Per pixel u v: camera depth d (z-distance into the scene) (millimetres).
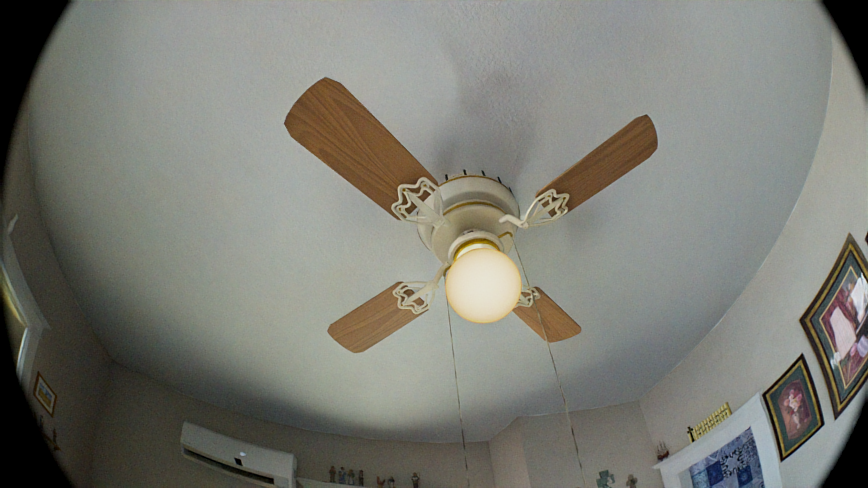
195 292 1142
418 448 2224
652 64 727
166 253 1000
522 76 766
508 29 685
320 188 921
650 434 2044
